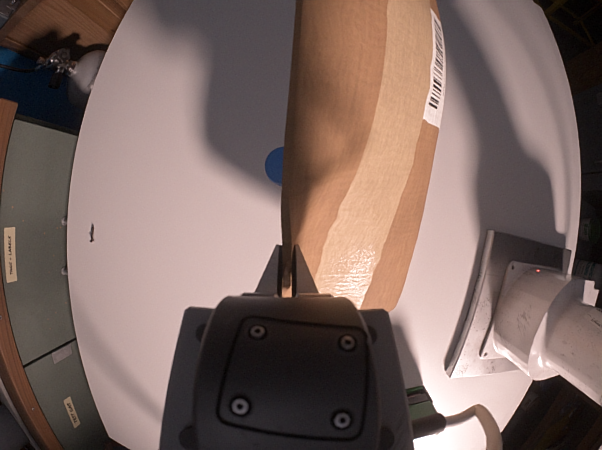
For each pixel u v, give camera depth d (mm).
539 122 214
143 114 253
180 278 263
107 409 302
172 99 249
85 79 389
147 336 274
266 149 246
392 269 181
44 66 287
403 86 100
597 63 370
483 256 231
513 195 227
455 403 250
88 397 379
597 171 547
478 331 227
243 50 239
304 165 86
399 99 103
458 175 232
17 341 206
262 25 235
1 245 189
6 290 197
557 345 128
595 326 92
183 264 261
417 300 245
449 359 247
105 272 273
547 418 516
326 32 66
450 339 245
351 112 88
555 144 213
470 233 235
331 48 70
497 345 214
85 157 264
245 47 238
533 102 212
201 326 59
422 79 106
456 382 248
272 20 233
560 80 198
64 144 296
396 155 124
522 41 201
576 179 214
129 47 248
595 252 744
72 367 346
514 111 217
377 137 108
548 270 191
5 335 173
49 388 260
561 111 205
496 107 220
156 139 254
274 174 153
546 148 216
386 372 54
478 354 229
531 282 189
